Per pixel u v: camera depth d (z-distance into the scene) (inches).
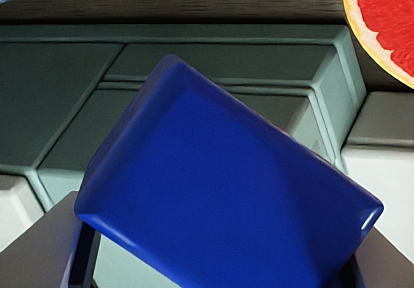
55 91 22.64
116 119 21.29
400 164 20.73
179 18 23.47
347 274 6.64
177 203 6.31
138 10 23.79
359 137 21.31
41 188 21.20
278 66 20.99
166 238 6.33
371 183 21.38
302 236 6.37
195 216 6.32
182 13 23.34
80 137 21.22
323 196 6.35
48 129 21.73
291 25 21.86
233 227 6.34
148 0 23.48
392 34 19.20
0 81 23.57
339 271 6.48
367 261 6.56
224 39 22.22
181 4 23.18
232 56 21.68
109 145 6.79
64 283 6.11
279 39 21.65
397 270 6.44
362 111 21.85
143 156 6.27
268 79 20.79
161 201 6.30
